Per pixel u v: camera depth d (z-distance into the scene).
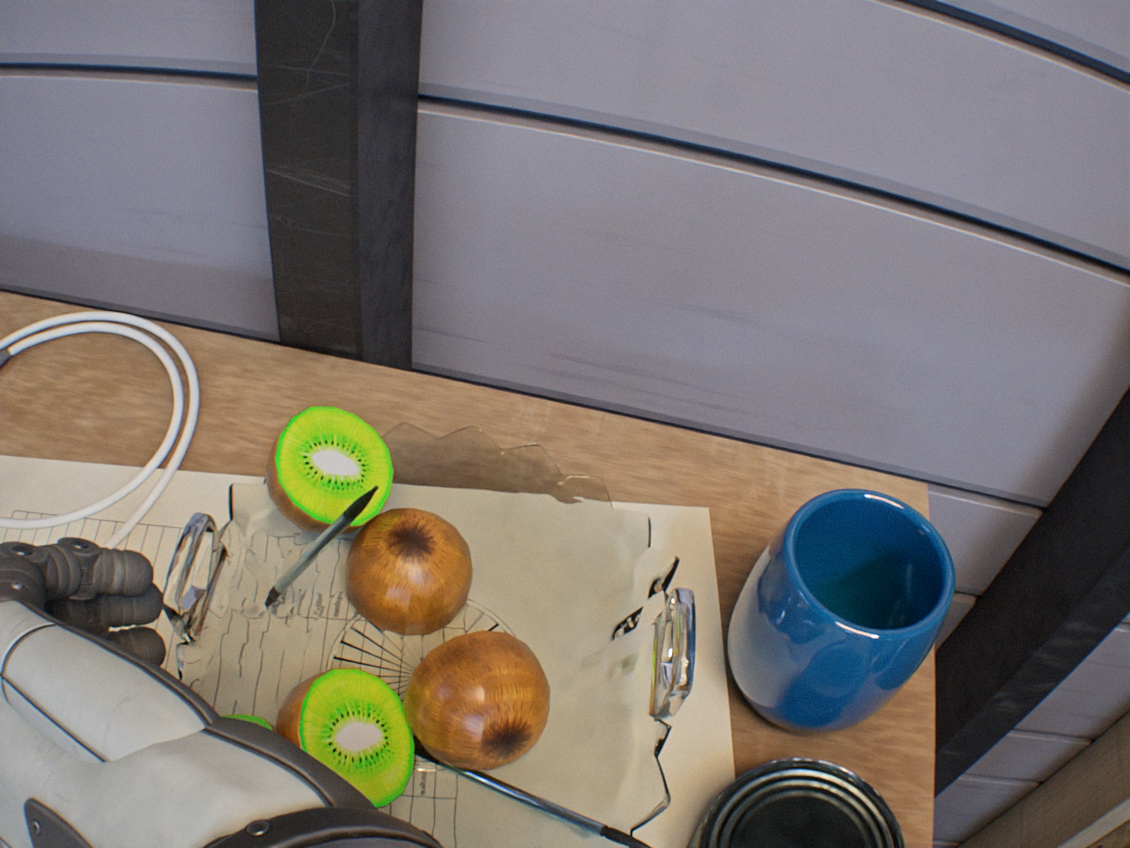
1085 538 0.584
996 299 0.537
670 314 0.597
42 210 0.613
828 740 0.411
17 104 0.542
